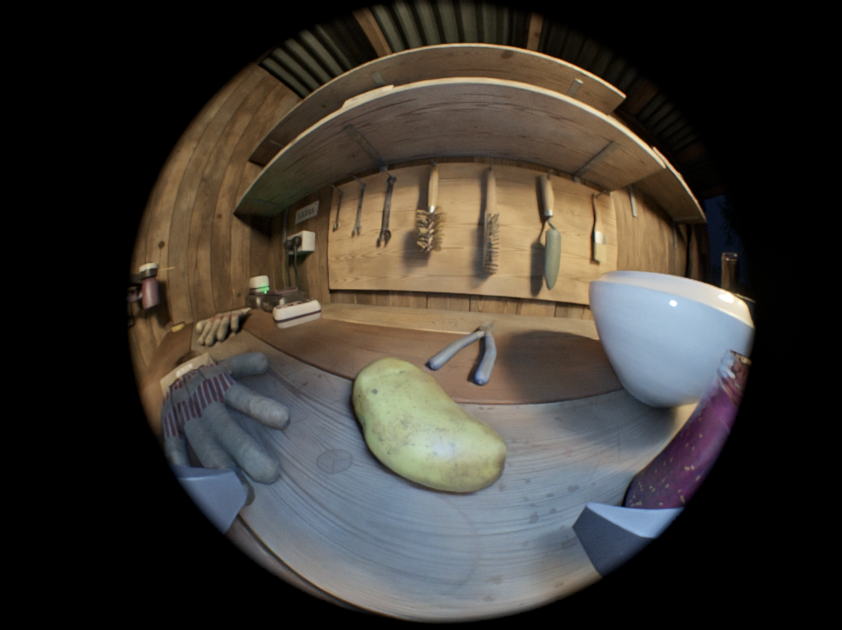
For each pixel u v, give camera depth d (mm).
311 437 61
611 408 73
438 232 328
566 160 213
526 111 115
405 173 325
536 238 322
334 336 219
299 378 112
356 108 112
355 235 388
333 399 100
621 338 76
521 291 360
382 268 400
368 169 341
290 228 440
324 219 410
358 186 348
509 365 166
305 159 204
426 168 314
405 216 357
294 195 353
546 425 81
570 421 78
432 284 391
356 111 119
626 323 68
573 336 240
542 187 269
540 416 91
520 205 307
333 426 76
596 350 178
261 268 467
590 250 296
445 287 388
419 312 385
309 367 133
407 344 214
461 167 302
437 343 222
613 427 55
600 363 143
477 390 128
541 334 256
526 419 91
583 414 80
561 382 125
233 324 141
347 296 463
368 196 354
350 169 320
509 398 115
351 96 146
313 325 255
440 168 310
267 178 189
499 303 397
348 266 415
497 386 132
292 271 486
